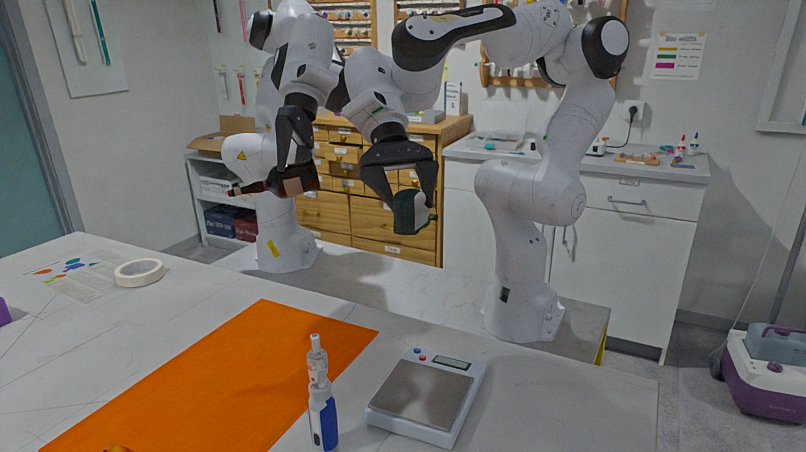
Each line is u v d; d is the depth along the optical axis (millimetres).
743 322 2468
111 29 2778
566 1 2237
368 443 720
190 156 3269
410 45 836
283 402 797
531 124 2579
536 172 989
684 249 2031
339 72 1062
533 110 2549
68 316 1042
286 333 974
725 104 2177
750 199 2267
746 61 2089
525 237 1060
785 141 2130
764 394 1893
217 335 970
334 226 2879
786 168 2164
